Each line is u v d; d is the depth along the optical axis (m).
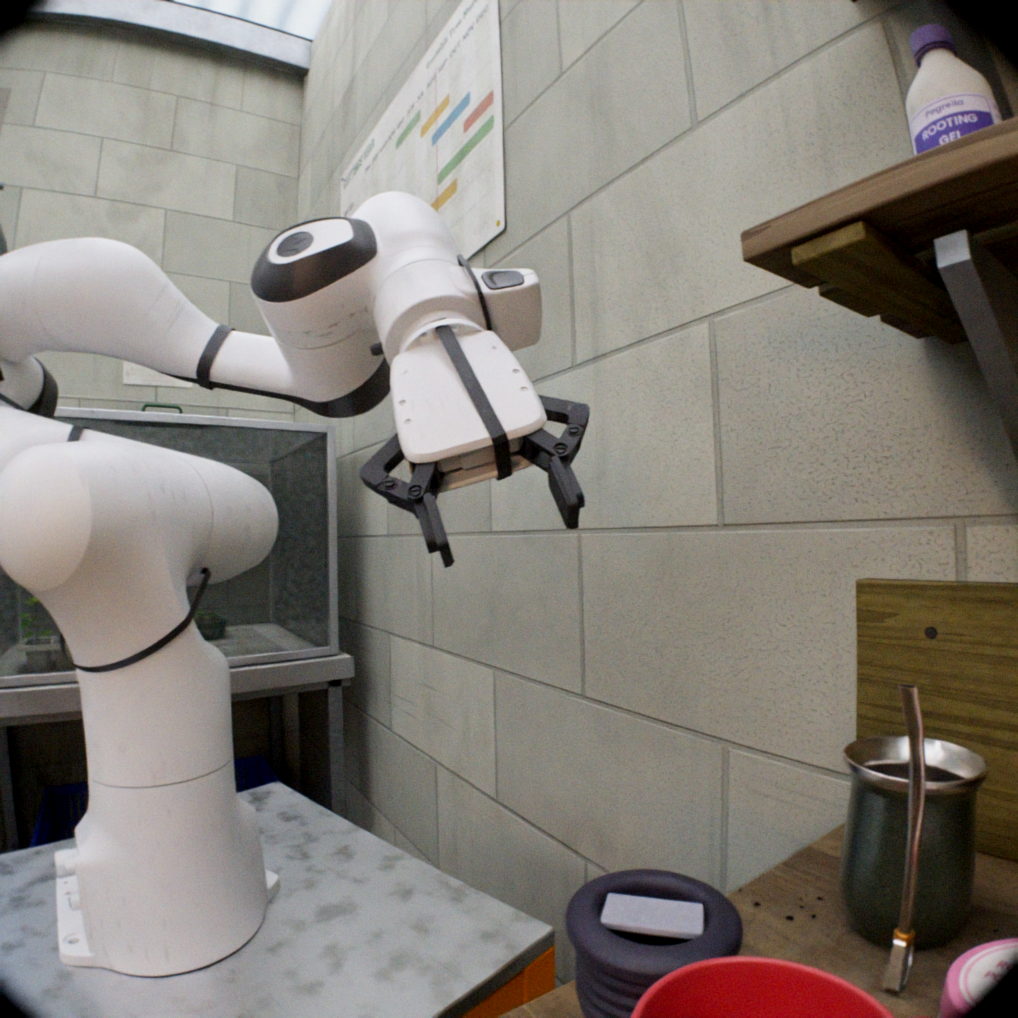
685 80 0.639
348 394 0.547
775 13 0.535
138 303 0.521
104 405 1.782
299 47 2.065
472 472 0.424
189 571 0.441
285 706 2.043
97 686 0.397
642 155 0.701
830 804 0.506
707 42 0.610
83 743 1.701
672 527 0.669
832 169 0.502
